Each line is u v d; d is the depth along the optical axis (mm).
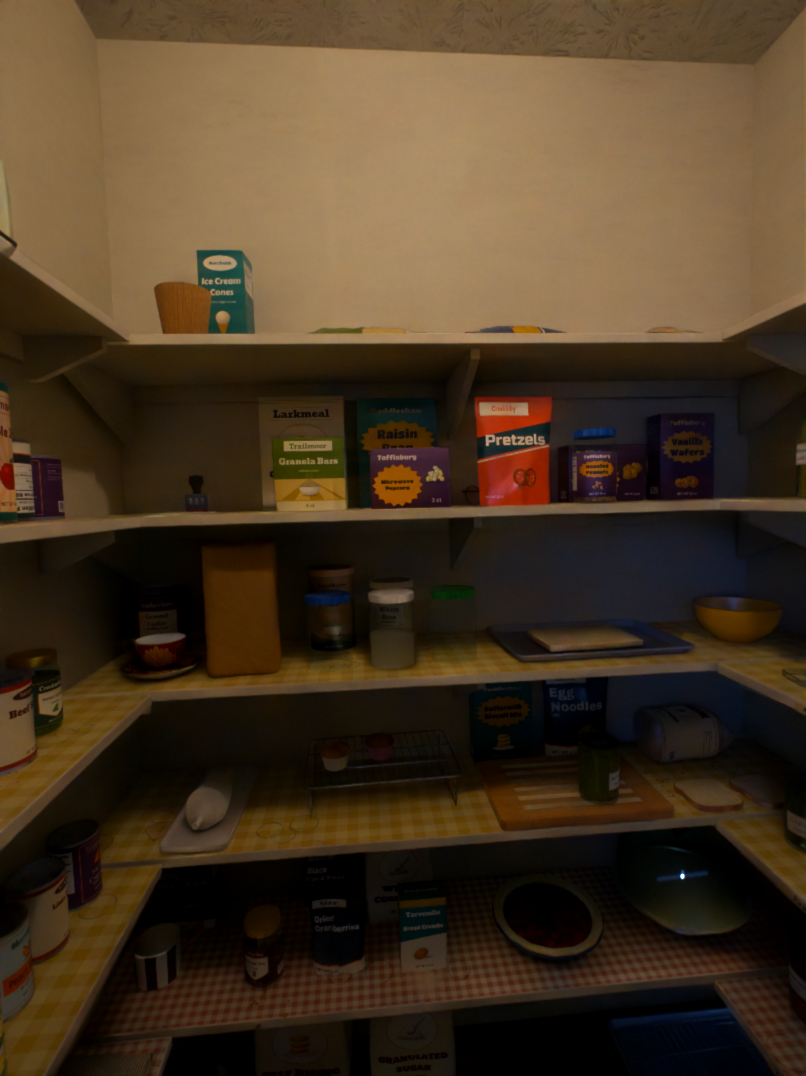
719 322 1385
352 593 1244
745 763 1302
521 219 1327
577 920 1212
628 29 1237
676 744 1289
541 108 1314
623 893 1258
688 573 1422
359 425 1228
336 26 1209
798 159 1225
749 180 1367
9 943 696
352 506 1339
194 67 1245
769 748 1372
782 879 912
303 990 1105
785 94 1255
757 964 1137
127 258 1259
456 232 1317
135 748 1309
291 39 1239
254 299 1288
